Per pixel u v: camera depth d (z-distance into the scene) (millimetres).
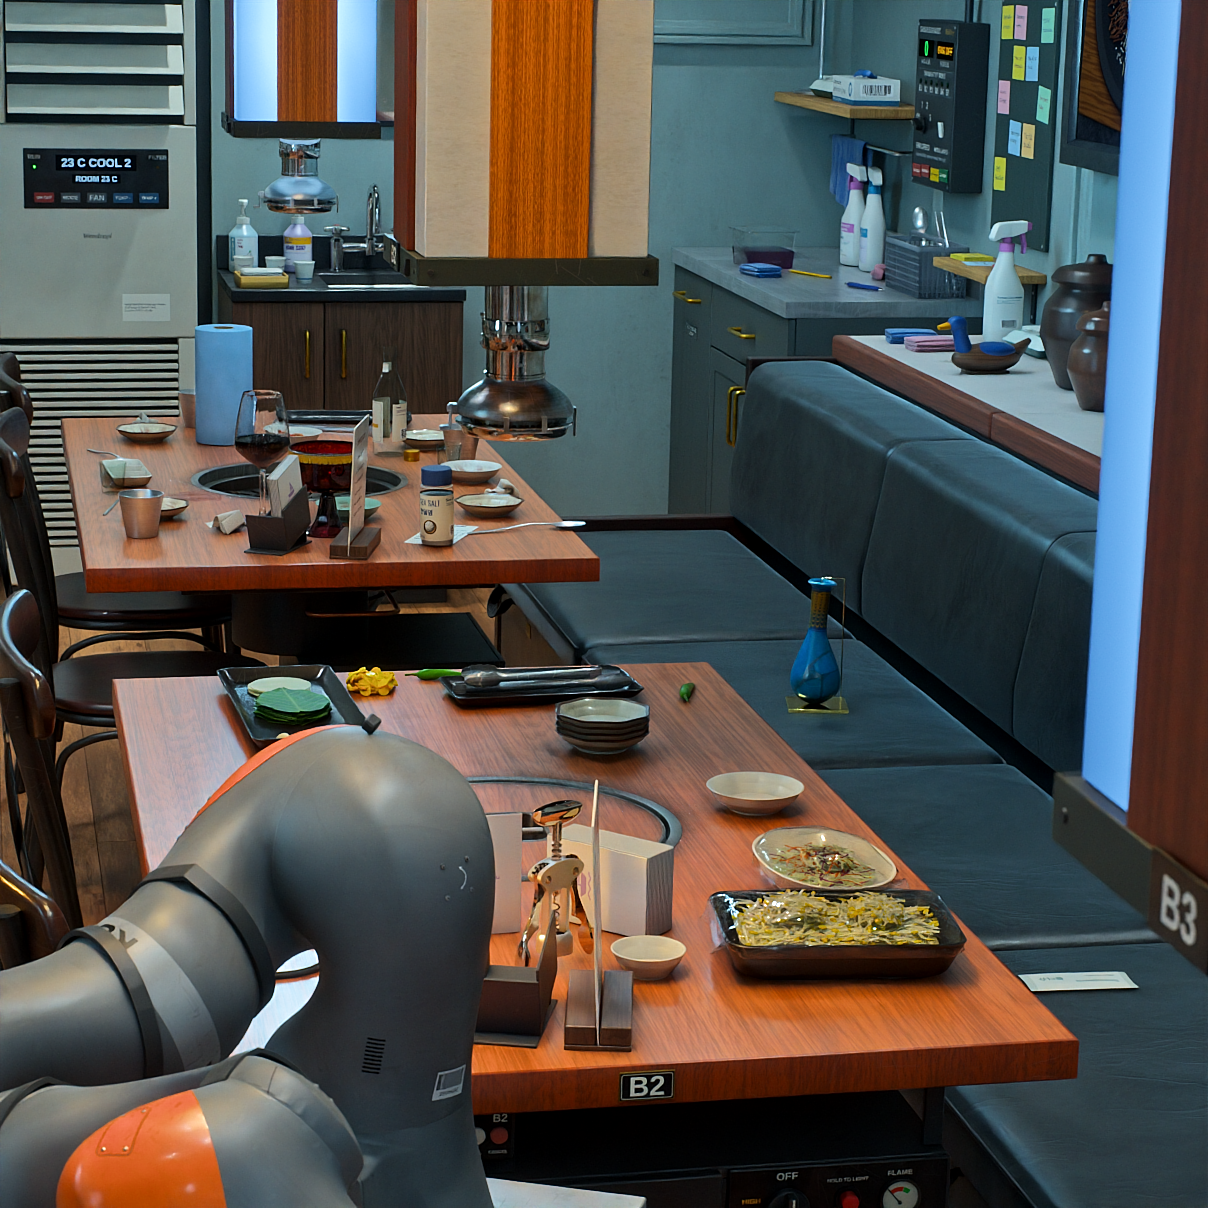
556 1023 2747
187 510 5101
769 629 5533
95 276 7414
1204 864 1069
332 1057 2191
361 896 2145
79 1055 2034
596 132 3068
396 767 2179
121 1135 1673
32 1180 1789
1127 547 1156
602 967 2899
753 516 6257
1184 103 1070
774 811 3410
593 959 2921
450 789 2187
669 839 3311
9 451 4723
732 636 5492
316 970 2864
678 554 6147
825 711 4911
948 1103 3351
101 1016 2042
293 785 2190
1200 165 1058
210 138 7776
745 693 5041
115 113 7272
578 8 3026
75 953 2081
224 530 4903
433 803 2167
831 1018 2777
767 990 2847
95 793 5979
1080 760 4405
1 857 5557
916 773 4592
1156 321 1122
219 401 5713
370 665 5305
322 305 7436
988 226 6980
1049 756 4534
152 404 7516
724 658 5284
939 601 5075
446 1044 2213
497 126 3036
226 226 7801
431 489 4871
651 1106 2904
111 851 5609
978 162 6996
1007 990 2862
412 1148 2220
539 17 3019
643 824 3370
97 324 7442
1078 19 6159
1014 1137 3215
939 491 5151
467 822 2180
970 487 5053
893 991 2852
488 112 3040
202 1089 1707
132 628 5561
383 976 2160
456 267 3059
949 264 6804
